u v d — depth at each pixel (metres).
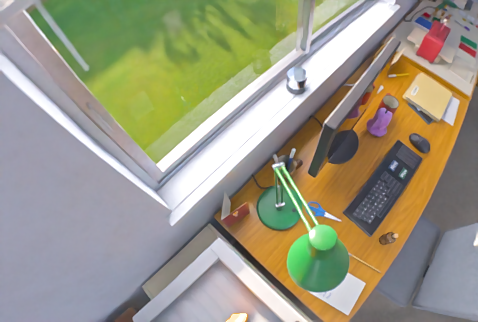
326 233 0.387
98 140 0.432
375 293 1.250
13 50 0.229
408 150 0.861
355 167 0.889
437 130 0.900
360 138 0.942
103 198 0.420
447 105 0.949
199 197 0.662
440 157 0.842
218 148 0.726
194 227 0.864
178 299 0.630
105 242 0.508
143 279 0.828
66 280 0.473
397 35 1.209
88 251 0.477
